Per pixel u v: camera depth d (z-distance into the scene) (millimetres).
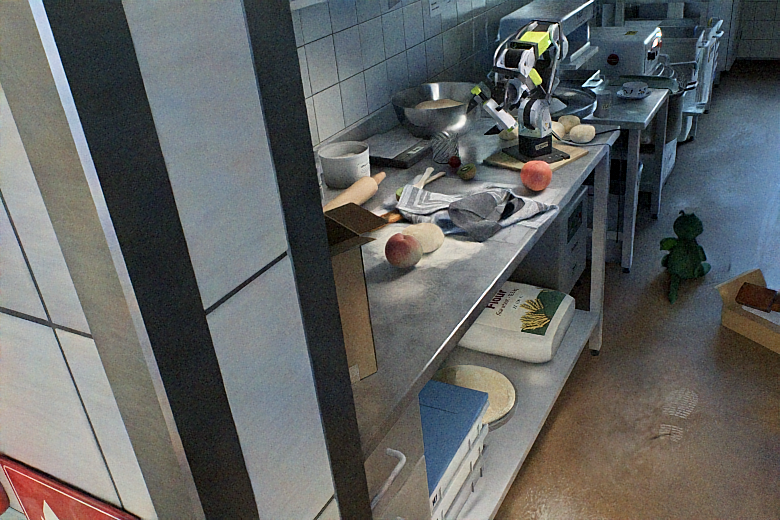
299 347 447
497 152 2221
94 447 417
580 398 2523
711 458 2212
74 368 382
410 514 1356
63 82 277
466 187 1994
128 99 304
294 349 443
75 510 463
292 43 392
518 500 2143
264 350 416
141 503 420
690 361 2642
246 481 418
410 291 1520
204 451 381
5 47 282
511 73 1892
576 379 2618
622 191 3144
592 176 3445
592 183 3188
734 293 2812
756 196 3816
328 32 2169
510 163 2093
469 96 2501
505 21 3026
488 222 1727
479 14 3103
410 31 2601
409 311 1451
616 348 2759
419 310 1450
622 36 3595
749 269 3170
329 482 506
